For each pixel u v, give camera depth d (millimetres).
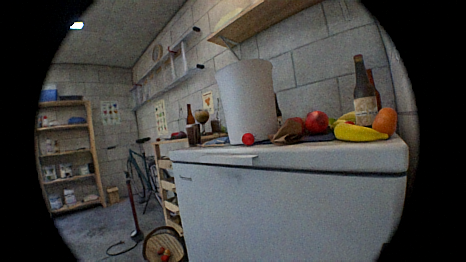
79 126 2264
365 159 296
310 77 909
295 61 955
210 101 1523
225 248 637
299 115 982
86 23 1539
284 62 1003
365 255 301
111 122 2718
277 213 454
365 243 303
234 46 1251
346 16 722
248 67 593
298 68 949
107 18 1590
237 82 605
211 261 723
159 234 1360
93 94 2529
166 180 1476
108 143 2671
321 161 356
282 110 1054
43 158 1970
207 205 685
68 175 2065
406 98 391
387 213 273
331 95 846
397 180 261
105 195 2578
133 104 2996
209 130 1585
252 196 510
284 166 422
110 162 2675
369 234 298
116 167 2737
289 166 412
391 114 303
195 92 1674
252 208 516
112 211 2189
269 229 479
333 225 351
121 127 2833
